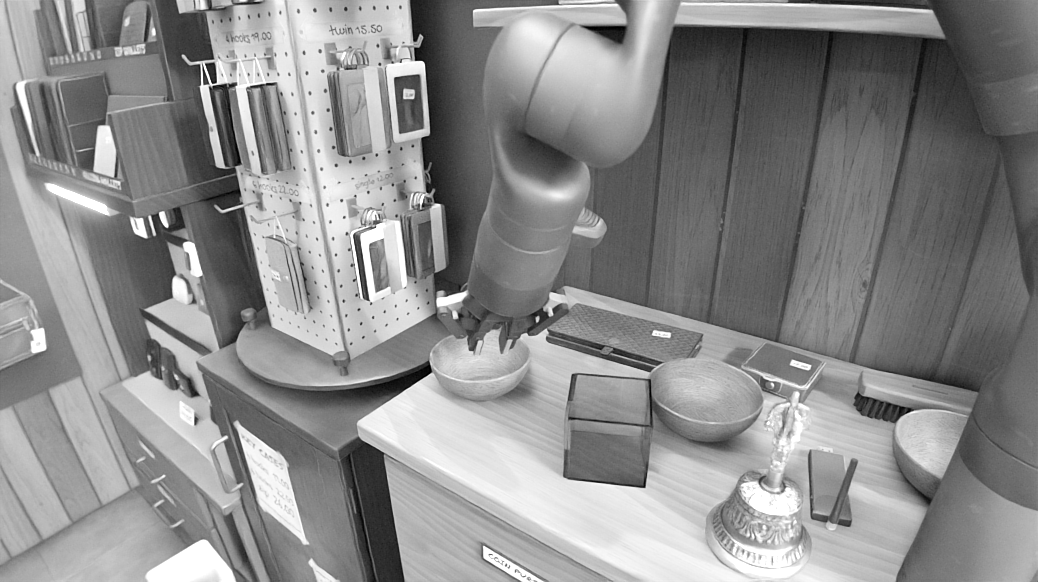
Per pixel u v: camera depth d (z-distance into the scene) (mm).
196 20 889
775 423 431
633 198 842
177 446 1349
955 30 284
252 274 1022
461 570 665
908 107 590
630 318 813
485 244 452
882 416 627
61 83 983
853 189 658
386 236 828
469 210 1045
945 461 538
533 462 589
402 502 689
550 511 530
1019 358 301
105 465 1695
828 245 700
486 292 490
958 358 649
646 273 877
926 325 660
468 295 525
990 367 628
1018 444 314
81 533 1613
